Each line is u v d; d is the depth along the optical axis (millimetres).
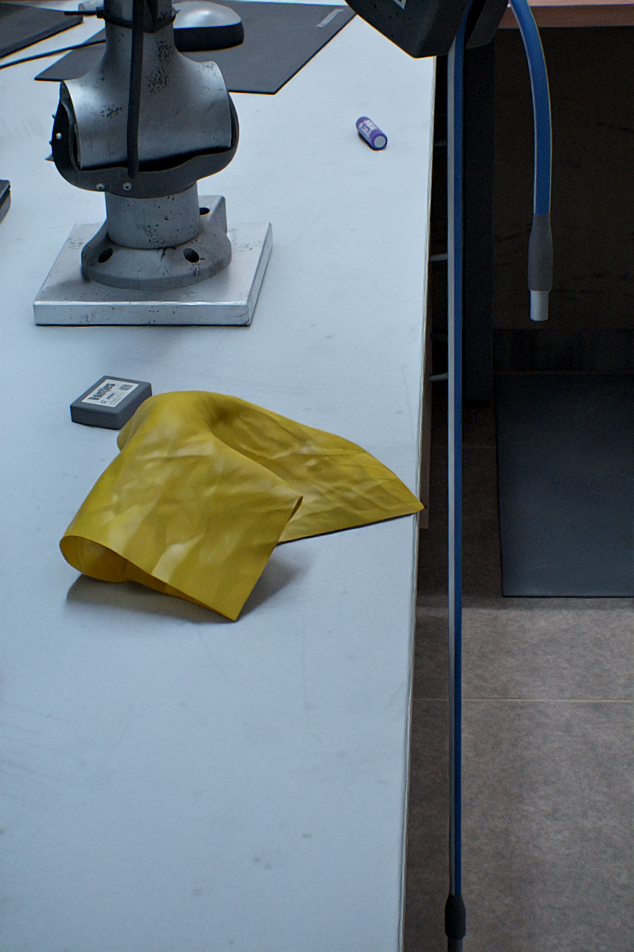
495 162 2703
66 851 815
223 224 1374
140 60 1177
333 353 1241
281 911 777
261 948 759
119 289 1303
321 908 778
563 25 2026
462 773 2009
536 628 2243
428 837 1920
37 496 1089
